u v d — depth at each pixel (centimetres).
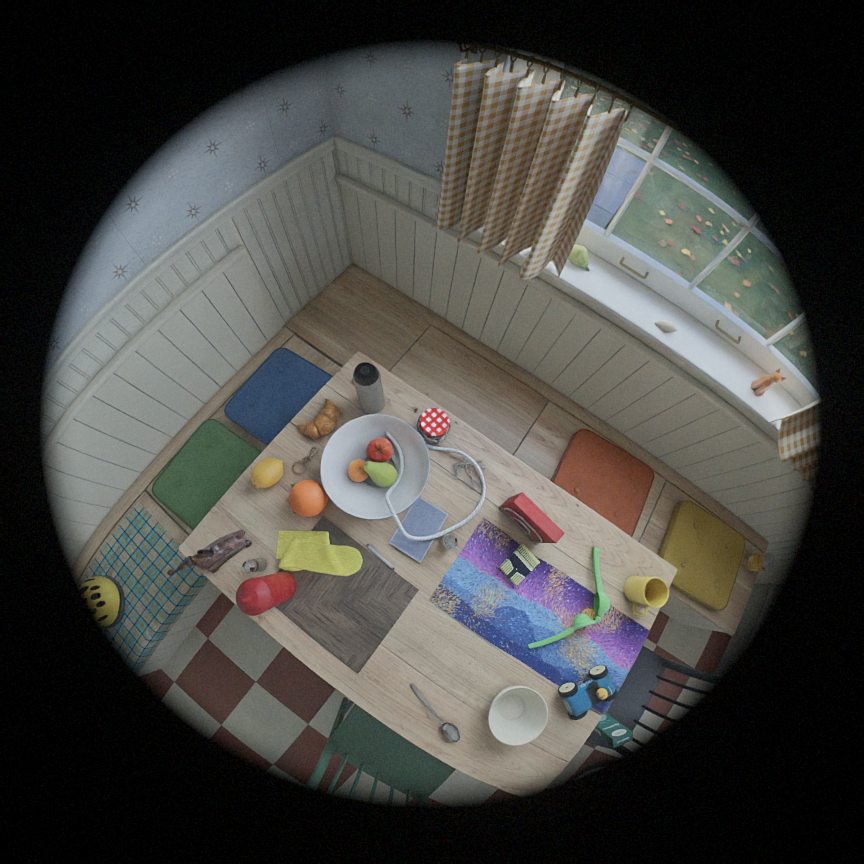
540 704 75.7
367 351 144.0
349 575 87.5
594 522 96.7
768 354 85.6
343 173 116.4
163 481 115.3
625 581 91.1
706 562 117.8
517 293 114.2
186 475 116.6
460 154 76.5
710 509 130.5
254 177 91.4
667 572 92.8
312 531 90.4
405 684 79.6
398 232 124.5
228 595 83.4
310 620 83.0
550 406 141.1
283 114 83.9
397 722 76.2
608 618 87.7
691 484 133.7
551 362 131.8
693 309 92.5
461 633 84.6
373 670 80.2
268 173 94.4
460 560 90.8
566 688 78.7
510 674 81.8
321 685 138.4
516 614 86.9
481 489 97.8
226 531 88.9
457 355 146.4
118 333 84.2
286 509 92.2
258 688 135.4
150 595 105.6
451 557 91.0
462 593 88.0
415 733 75.5
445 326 151.0
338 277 156.5
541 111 61.9
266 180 93.6
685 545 119.8
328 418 97.4
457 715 77.6
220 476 117.2
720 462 114.1
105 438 97.0
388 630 83.6
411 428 93.0
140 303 85.2
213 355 120.0
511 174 73.7
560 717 78.4
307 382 132.1
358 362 109.0
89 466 96.0
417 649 82.7
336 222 133.5
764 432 92.4
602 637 85.9
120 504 115.2
